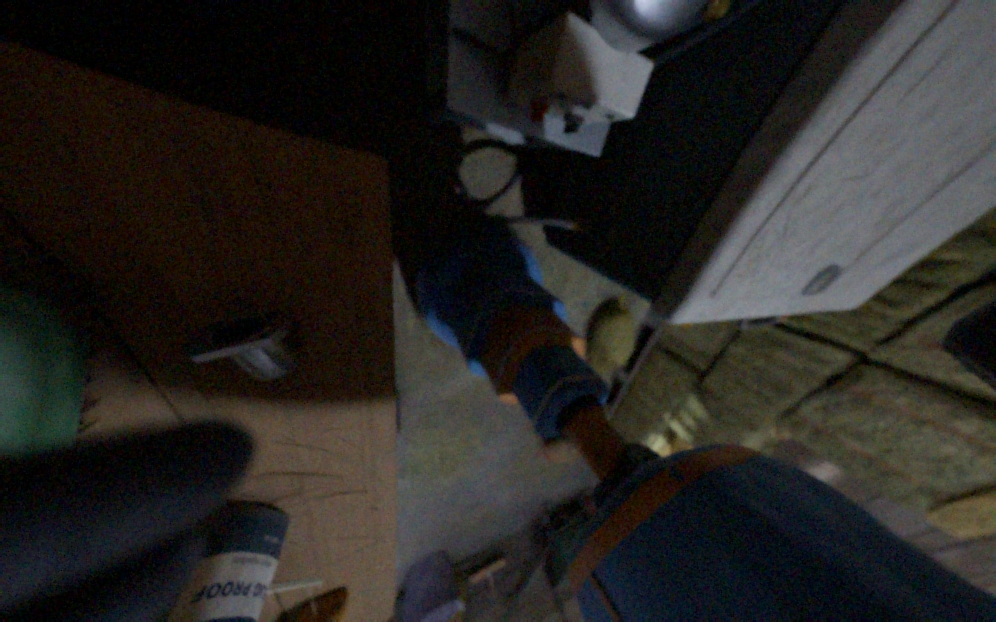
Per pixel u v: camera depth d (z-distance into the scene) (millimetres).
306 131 754
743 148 505
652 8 341
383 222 187
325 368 230
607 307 1729
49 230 142
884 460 1199
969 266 1036
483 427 1899
